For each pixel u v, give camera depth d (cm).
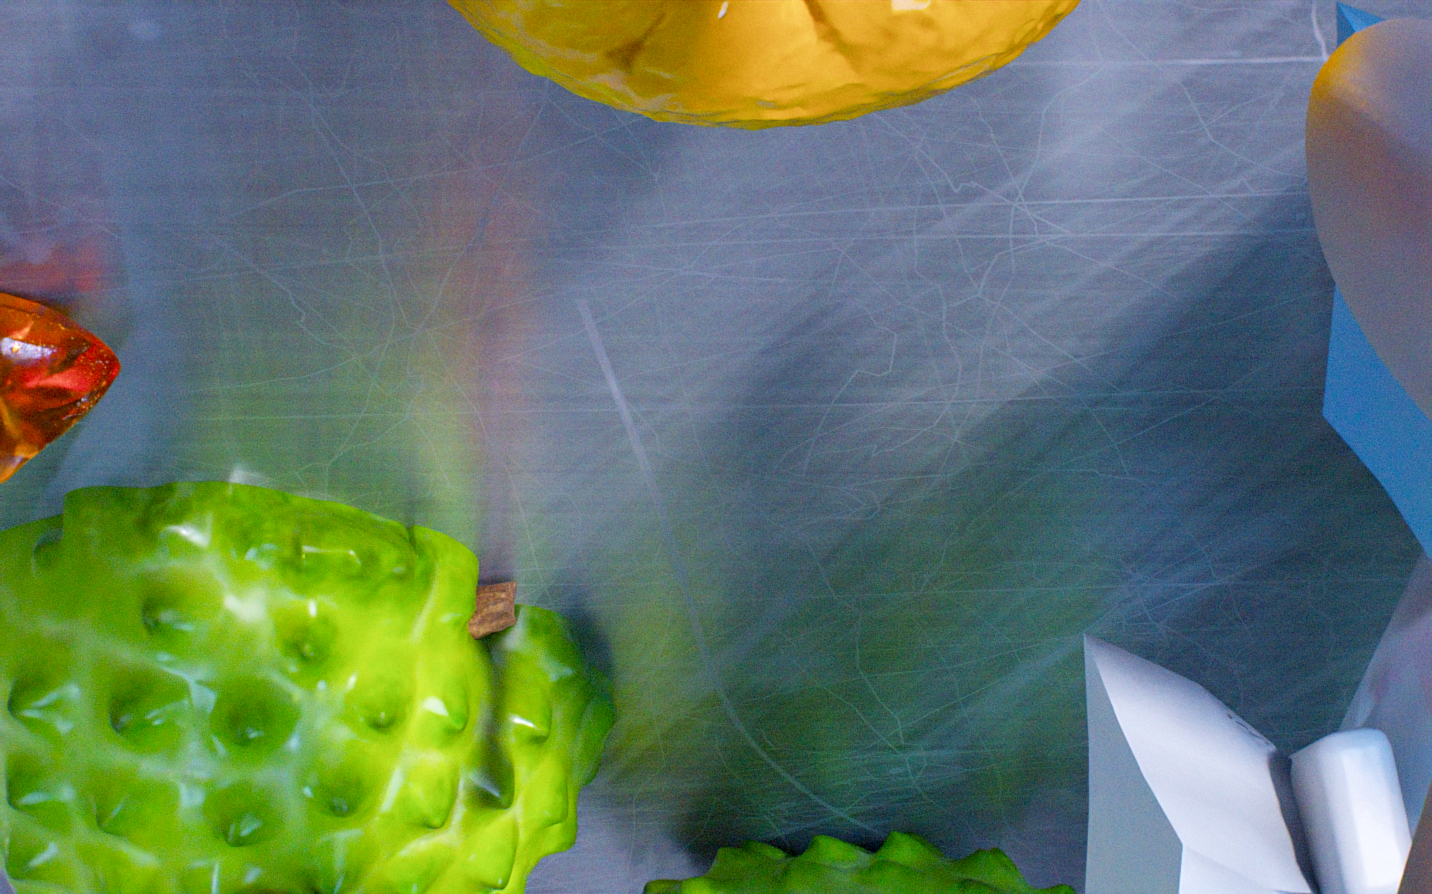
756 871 53.8
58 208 36.7
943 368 40.9
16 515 43.7
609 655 48.5
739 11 25.7
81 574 42.8
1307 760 38.0
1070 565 46.2
